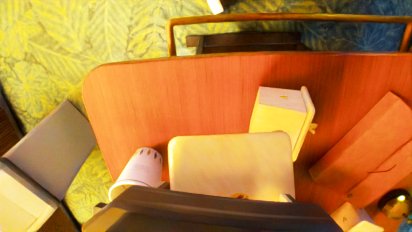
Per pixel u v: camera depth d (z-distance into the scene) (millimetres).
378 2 1076
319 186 503
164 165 474
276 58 360
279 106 319
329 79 374
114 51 1257
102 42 1230
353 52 357
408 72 360
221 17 376
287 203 101
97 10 1141
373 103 394
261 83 382
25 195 904
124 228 72
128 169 388
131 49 1252
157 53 1264
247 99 397
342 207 536
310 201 530
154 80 382
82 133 1378
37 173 989
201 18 378
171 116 416
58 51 1251
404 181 501
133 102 403
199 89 389
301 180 492
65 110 1338
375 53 351
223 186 162
